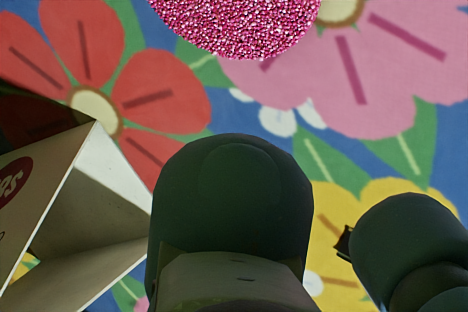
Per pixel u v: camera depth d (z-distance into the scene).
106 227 0.522
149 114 0.460
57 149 0.482
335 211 0.445
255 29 0.395
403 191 0.421
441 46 0.372
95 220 0.522
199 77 0.434
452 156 0.400
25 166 0.494
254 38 0.398
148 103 0.456
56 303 0.473
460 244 0.210
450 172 0.405
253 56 0.404
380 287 0.213
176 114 0.453
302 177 0.161
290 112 0.423
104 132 0.480
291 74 0.411
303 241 0.161
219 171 0.154
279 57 0.409
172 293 0.122
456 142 0.395
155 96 0.452
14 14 0.461
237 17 0.396
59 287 0.497
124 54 0.445
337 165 0.429
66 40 0.456
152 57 0.439
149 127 0.465
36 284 0.524
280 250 0.157
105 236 0.527
